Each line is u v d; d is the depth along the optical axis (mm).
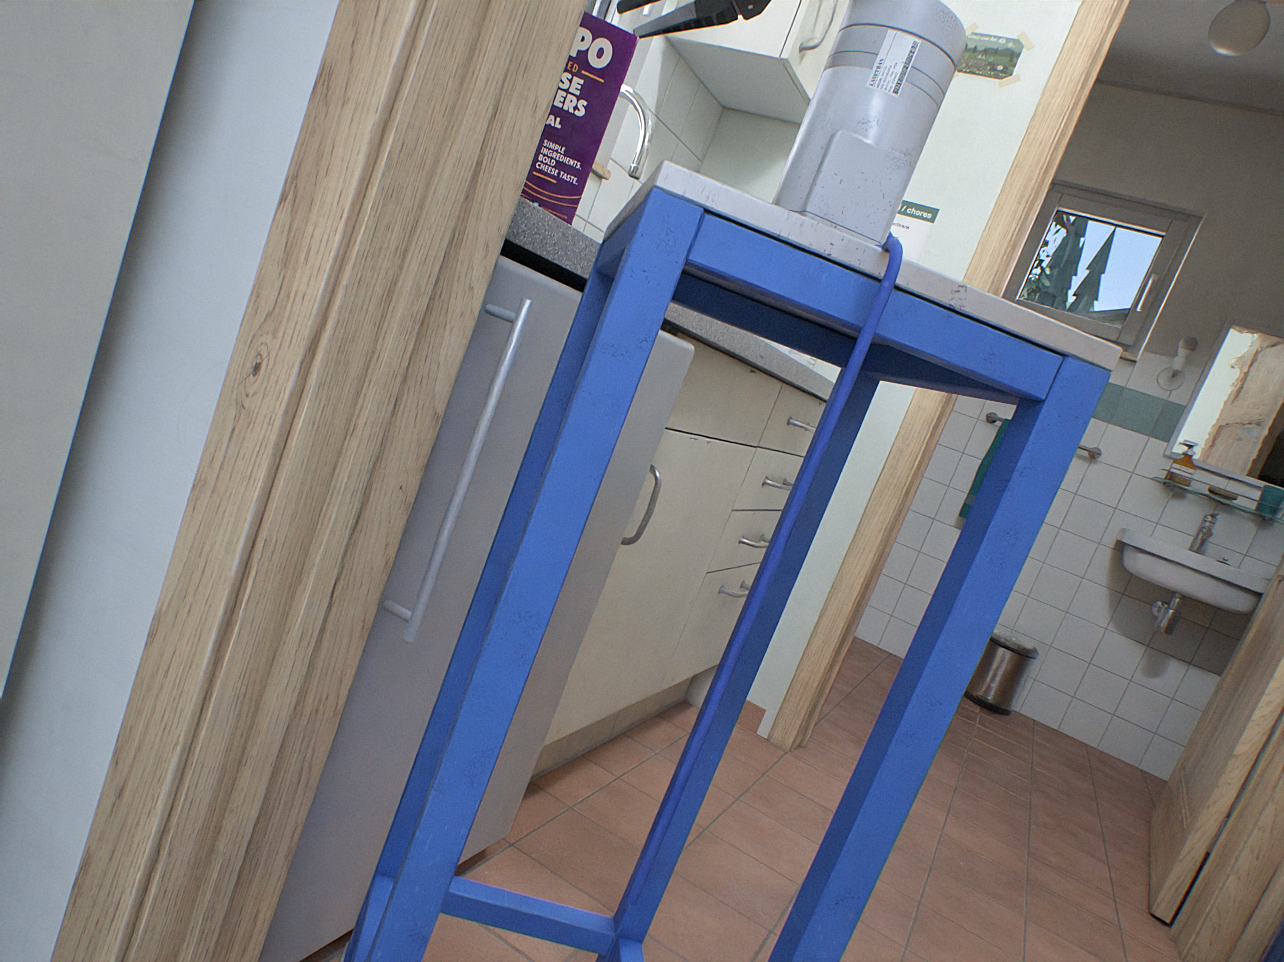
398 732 982
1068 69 2022
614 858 1514
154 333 677
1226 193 3333
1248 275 3301
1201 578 3033
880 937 1574
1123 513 3465
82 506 710
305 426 618
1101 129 3509
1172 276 3450
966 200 2122
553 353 947
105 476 699
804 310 535
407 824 925
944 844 2067
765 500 2039
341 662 760
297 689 704
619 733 2009
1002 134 2090
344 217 584
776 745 2293
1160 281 3448
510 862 1397
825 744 2434
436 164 625
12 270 558
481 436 817
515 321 801
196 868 703
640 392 1165
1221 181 3340
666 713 2238
